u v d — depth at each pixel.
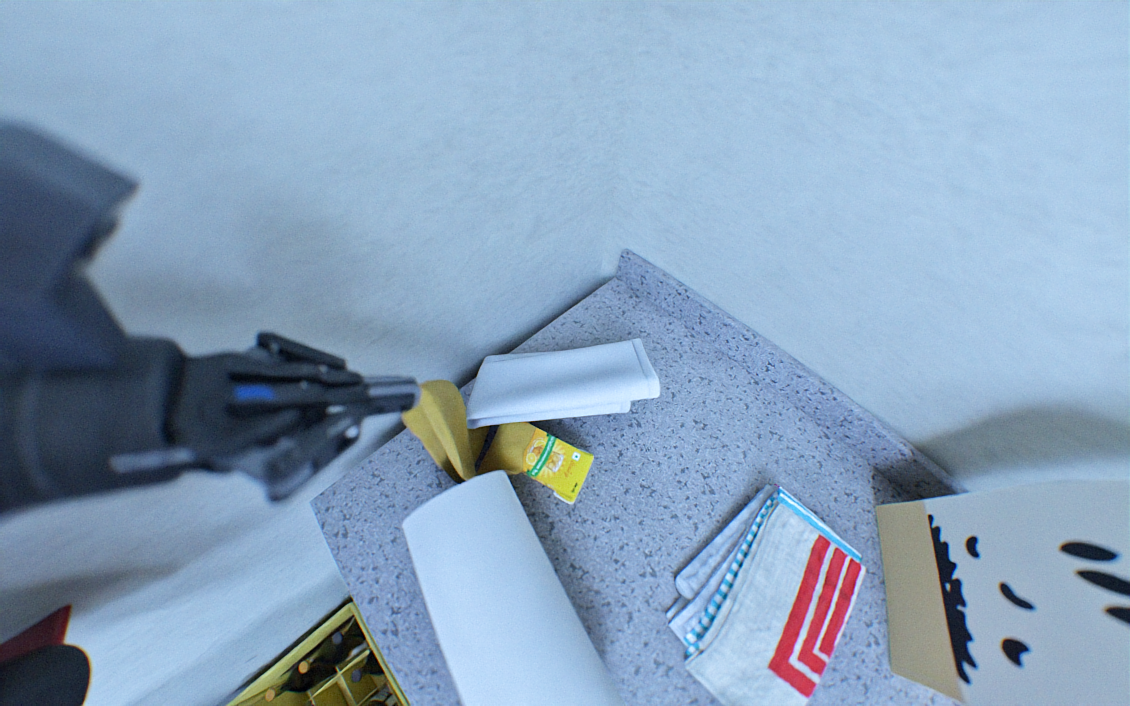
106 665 0.271
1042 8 0.116
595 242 0.494
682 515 0.320
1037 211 0.147
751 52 0.220
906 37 0.149
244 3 0.106
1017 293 0.174
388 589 0.275
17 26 0.081
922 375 0.262
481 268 0.348
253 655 0.551
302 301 0.224
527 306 0.474
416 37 0.165
